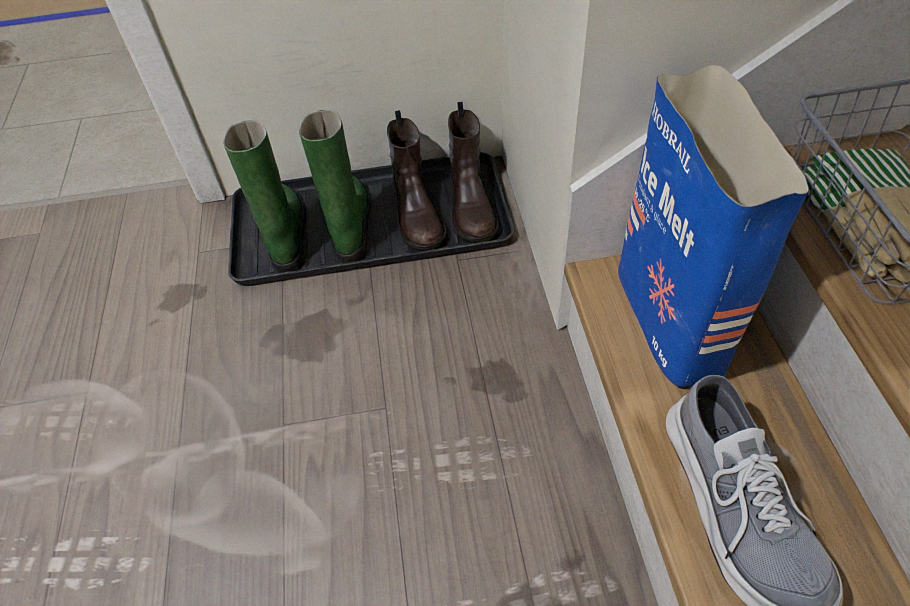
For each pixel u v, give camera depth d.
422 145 1.569
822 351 0.928
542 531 1.070
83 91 1.888
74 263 1.483
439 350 1.291
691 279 0.849
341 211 1.316
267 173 1.225
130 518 1.119
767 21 0.876
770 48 0.906
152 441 1.205
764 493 0.801
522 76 1.260
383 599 1.020
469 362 1.271
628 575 1.022
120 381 1.287
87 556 1.084
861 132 0.967
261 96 1.410
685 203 0.826
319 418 1.215
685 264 0.857
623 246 1.081
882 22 0.886
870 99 0.983
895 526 0.833
